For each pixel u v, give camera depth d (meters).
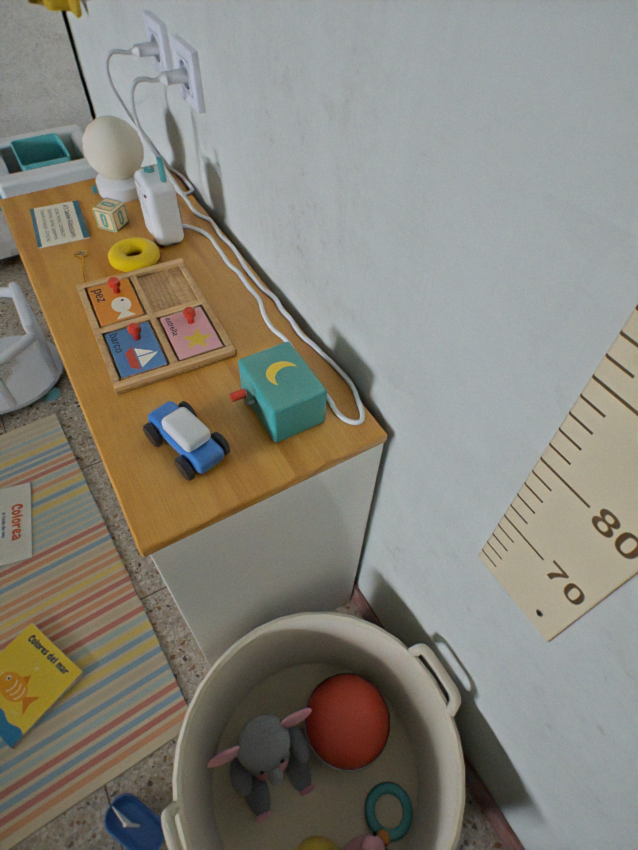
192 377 0.728
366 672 1.010
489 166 0.387
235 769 0.861
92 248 0.903
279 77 0.597
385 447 0.731
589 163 0.320
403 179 0.477
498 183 0.386
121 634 1.105
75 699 1.028
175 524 0.591
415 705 0.901
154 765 0.970
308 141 0.595
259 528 0.688
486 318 0.453
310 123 0.577
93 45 1.310
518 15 0.323
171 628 1.120
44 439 1.403
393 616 0.989
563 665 0.556
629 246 0.319
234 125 0.755
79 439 1.413
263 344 0.772
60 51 1.479
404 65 0.422
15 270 1.845
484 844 0.915
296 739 0.888
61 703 1.023
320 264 0.688
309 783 0.906
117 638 1.100
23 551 1.205
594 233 0.335
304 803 0.913
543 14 0.310
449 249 0.460
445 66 0.387
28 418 1.450
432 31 0.385
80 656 1.076
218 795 0.916
